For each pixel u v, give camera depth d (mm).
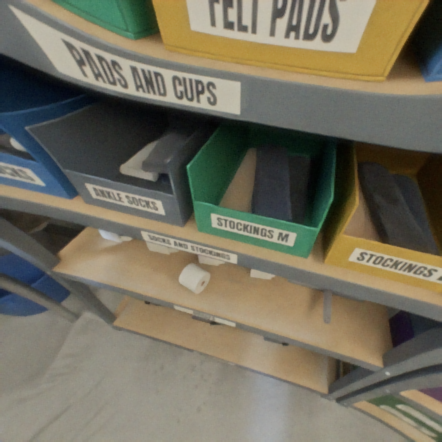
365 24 204
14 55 286
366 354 667
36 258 737
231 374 1117
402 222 455
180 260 832
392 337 818
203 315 732
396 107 213
